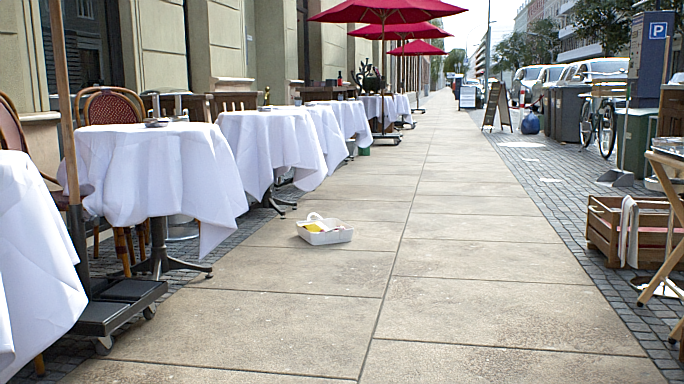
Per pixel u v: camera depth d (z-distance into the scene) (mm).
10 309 1475
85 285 2104
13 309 1478
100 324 1882
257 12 7501
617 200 3201
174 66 4490
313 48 9738
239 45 5876
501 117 11623
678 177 2419
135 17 3943
